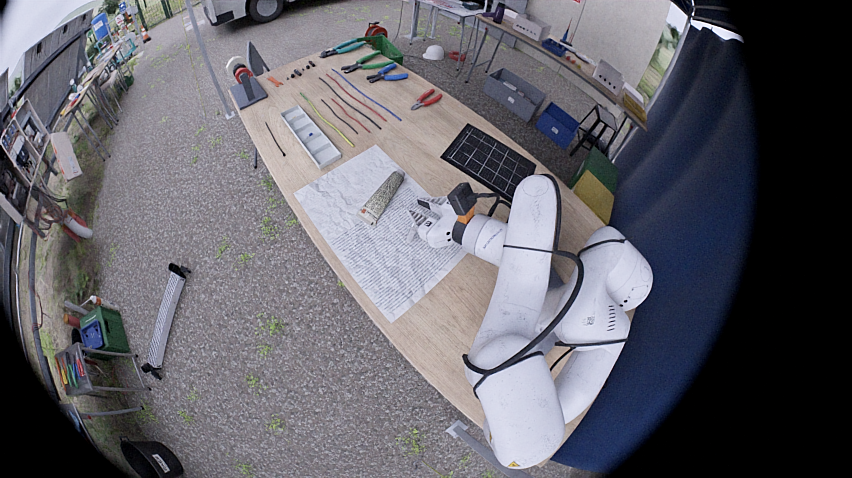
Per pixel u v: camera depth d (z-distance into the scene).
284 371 0.882
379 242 0.567
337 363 0.934
